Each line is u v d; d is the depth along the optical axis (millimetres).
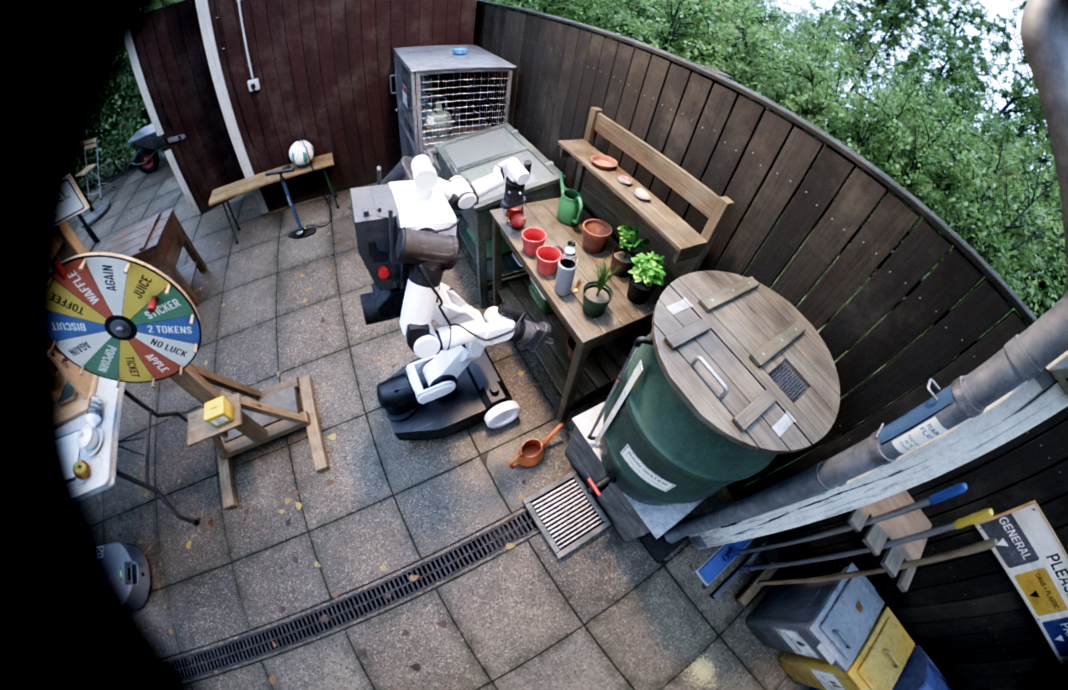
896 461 659
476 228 1790
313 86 1872
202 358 1408
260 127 1780
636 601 1382
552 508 1589
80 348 377
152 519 775
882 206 828
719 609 1411
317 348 1754
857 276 966
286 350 1672
